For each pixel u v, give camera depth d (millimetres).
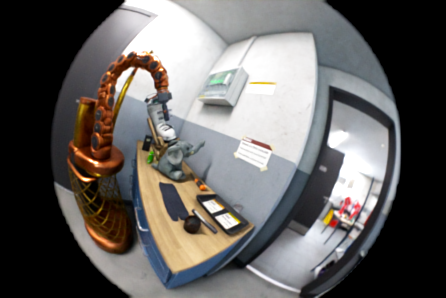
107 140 352
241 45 886
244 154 582
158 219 251
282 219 695
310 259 717
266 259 861
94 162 257
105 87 253
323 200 1484
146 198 304
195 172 811
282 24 448
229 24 682
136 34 339
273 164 474
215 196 559
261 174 499
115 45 254
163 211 297
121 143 707
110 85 273
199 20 643
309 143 714
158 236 191
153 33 460
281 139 475
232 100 679
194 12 510
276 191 433
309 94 407
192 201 444
